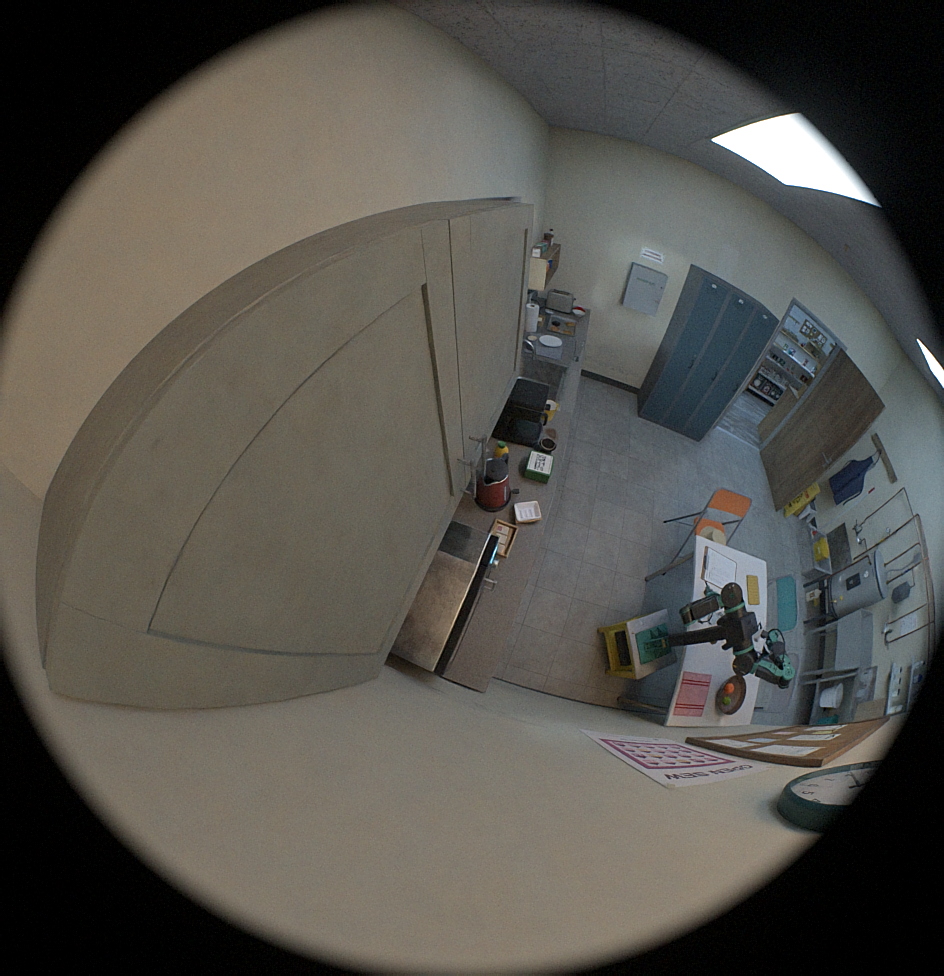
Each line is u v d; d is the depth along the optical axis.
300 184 0.254
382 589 0.469
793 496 1.829
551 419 1.597
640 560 2.030
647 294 1.956
